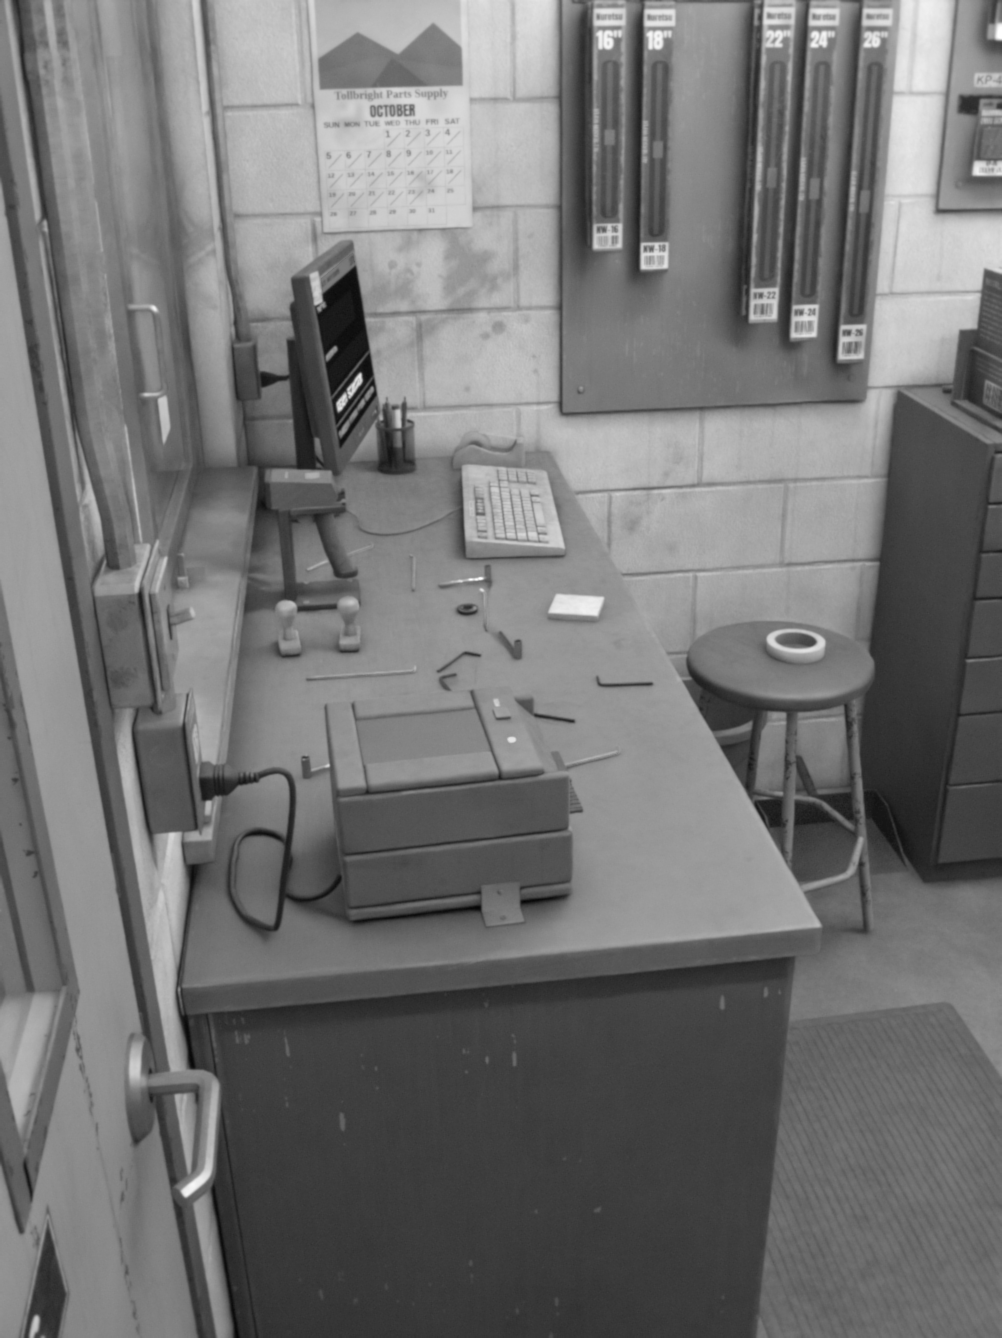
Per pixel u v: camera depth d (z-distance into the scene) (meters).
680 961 1.348
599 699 1.820
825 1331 1.958
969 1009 2.615
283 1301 1.501
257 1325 1.512
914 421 2.875
